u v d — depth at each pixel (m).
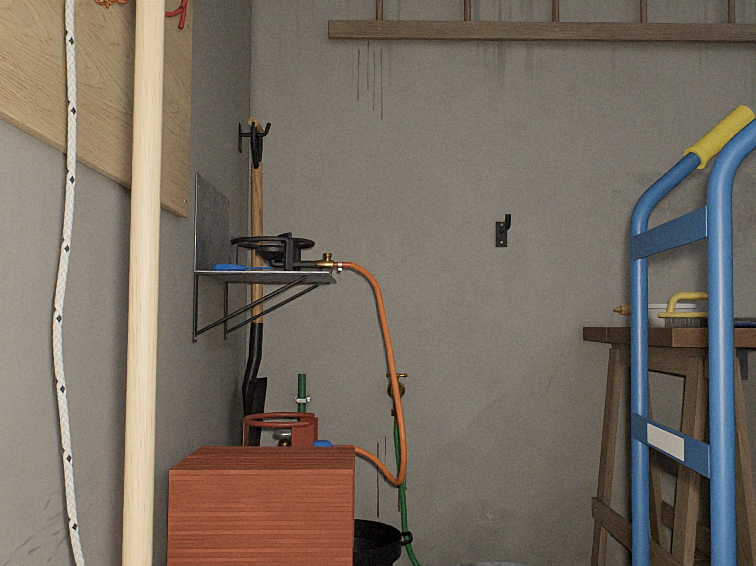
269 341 2.269
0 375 0.784
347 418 2.258
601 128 2.315
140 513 0.558
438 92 2.317
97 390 1.058
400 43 2.325
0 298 0.782
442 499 2.247
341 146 2.305
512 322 2.278
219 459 1.406
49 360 0.901
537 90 2.320
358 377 2.265
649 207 1.078
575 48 2.328
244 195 2.226
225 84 1.936
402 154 2.305
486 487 2.250
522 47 2.327
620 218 2.299
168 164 1.348
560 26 2.289
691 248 2.295
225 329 1.935
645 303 1.069
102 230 1.073
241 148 2.150
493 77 2.321
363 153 2.304
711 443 0.772
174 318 1.460
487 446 2.257
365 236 2.290
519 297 2.283
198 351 1.660
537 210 2.298
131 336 0.566
